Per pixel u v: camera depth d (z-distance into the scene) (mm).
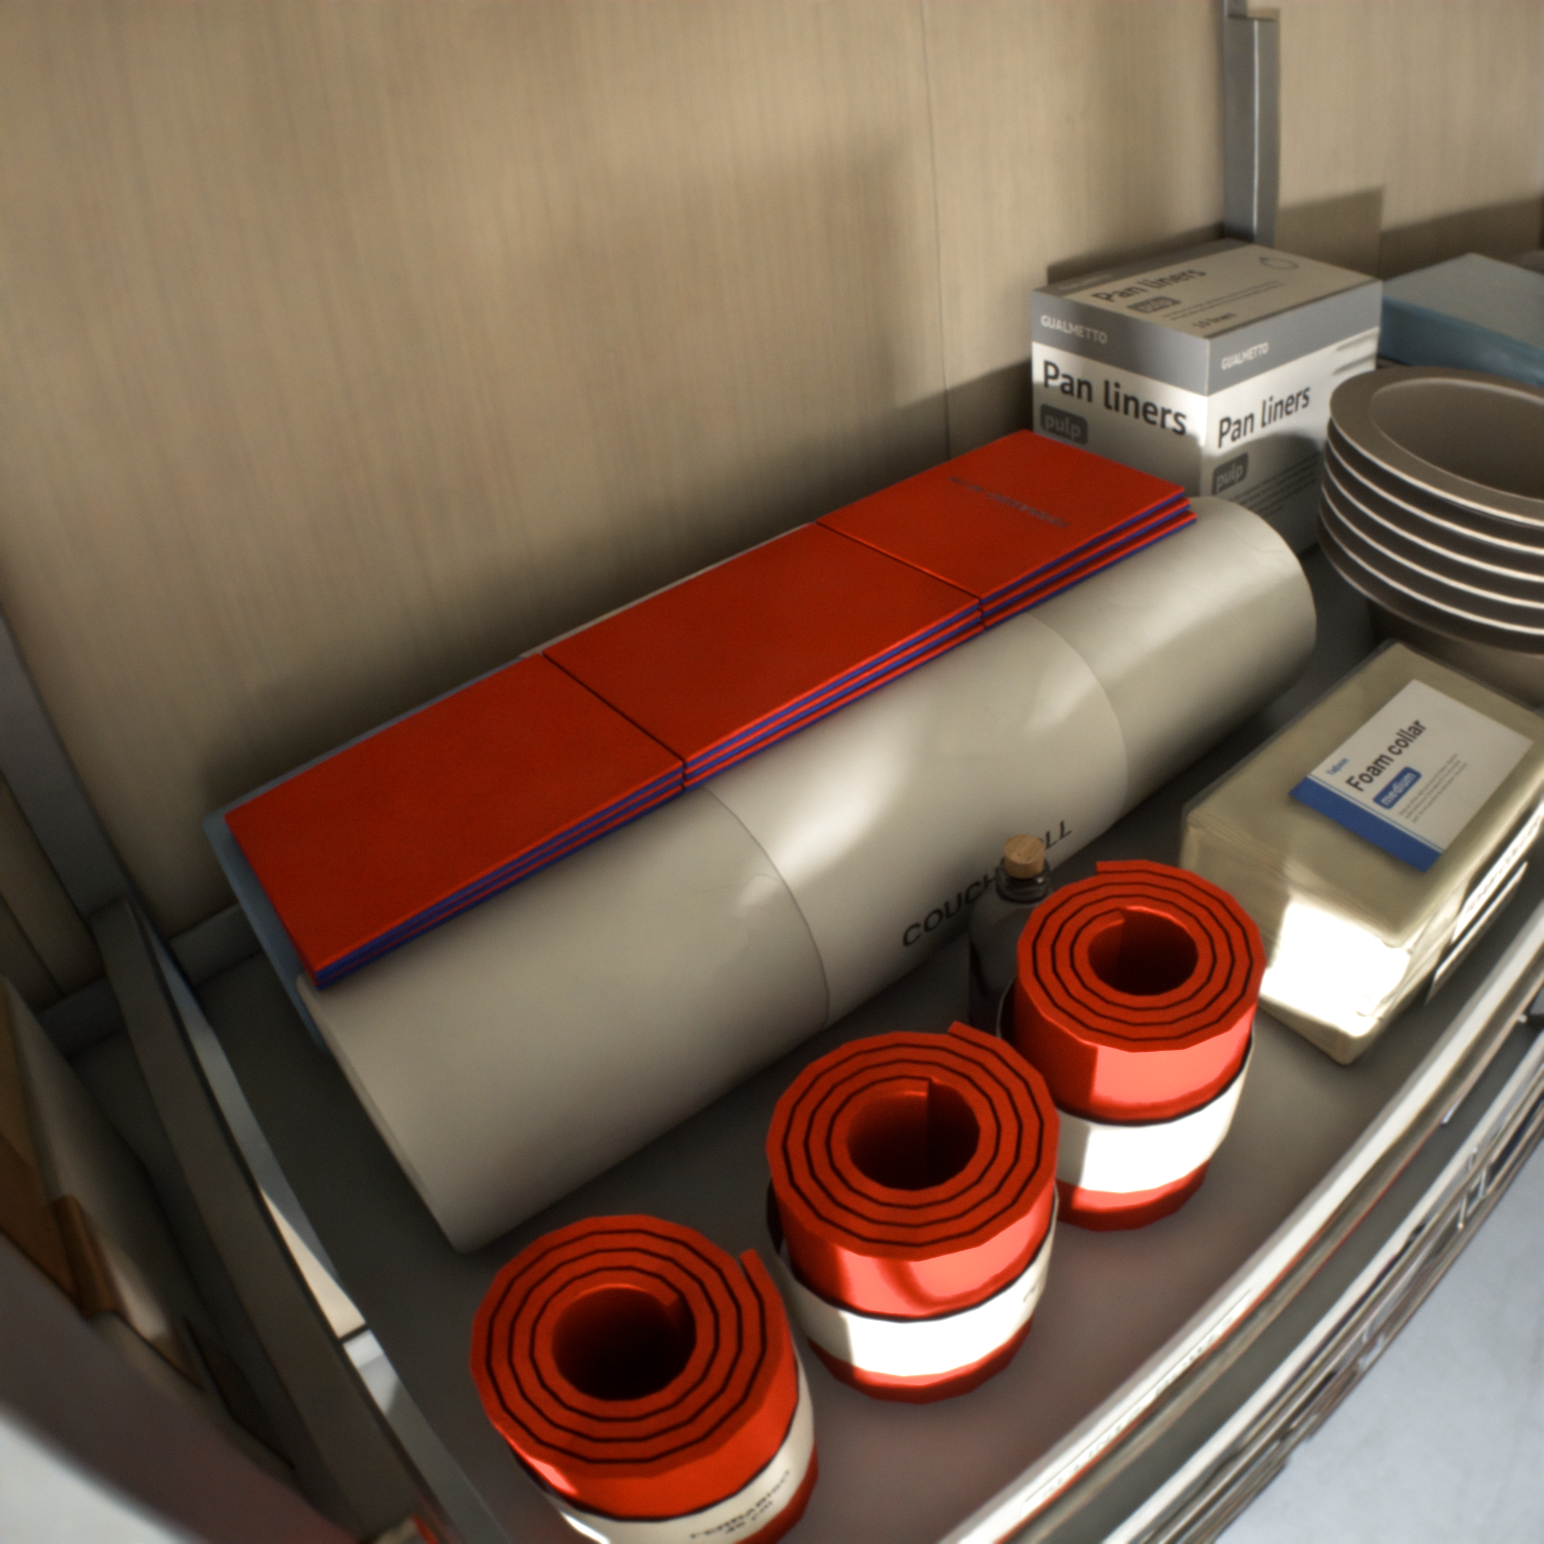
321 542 514
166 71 366
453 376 519
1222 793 480
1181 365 623
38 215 360
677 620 520
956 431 744
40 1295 95
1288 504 733
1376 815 453
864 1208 314
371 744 468
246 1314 316
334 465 501
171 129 380
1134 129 720
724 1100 479
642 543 632
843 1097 345
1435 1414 1677
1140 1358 370
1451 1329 1805
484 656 600
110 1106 485
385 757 460
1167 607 538
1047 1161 320
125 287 400
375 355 489
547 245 517
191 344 431
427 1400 374
